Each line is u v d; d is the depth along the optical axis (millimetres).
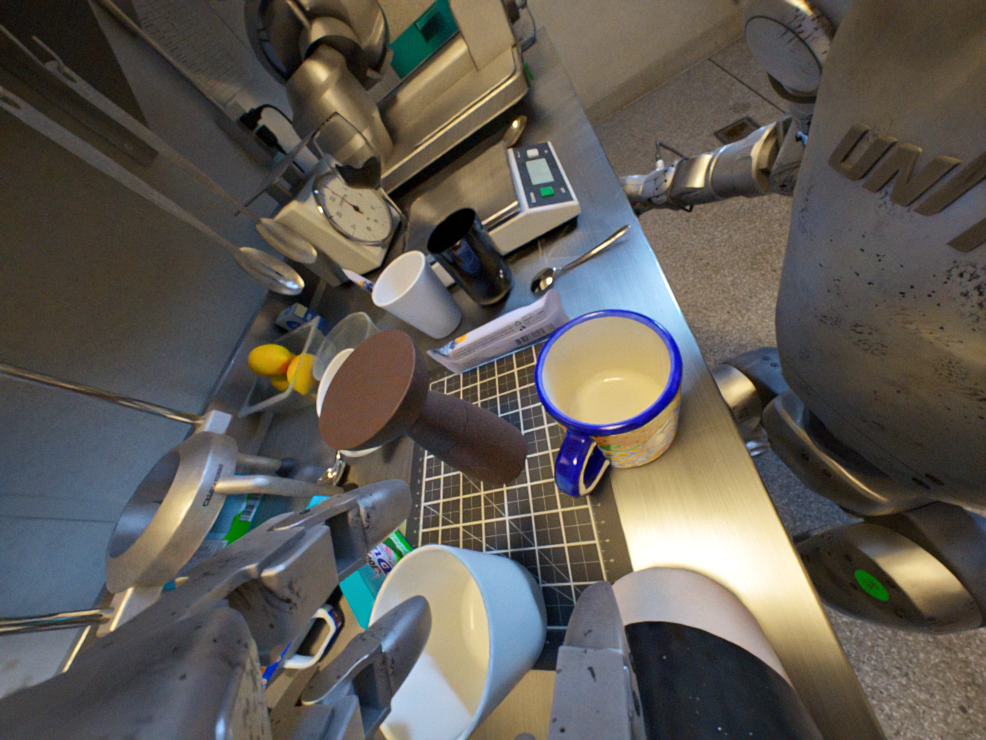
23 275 427
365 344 202
